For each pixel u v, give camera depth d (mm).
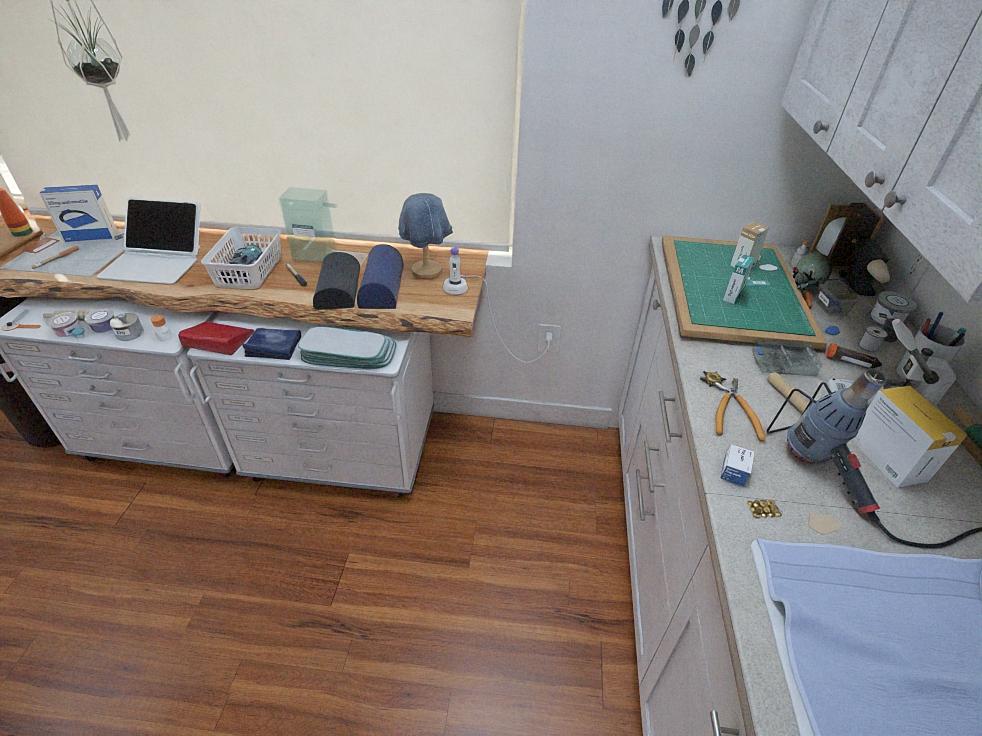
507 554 1990
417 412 2088
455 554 1985
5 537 1998
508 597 1869
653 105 1630
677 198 1794
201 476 2220
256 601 1840
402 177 1947
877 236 1727
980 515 1050
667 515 1431
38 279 1893
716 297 1527
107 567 1920
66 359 1867
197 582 1886
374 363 1696
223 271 1824
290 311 1818
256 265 1820
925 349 1189
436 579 1912
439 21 1634
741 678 835
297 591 1869
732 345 1428
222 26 1711
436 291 1889
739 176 1728
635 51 1549
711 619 1052
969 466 1140
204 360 1755
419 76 1735
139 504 2115
